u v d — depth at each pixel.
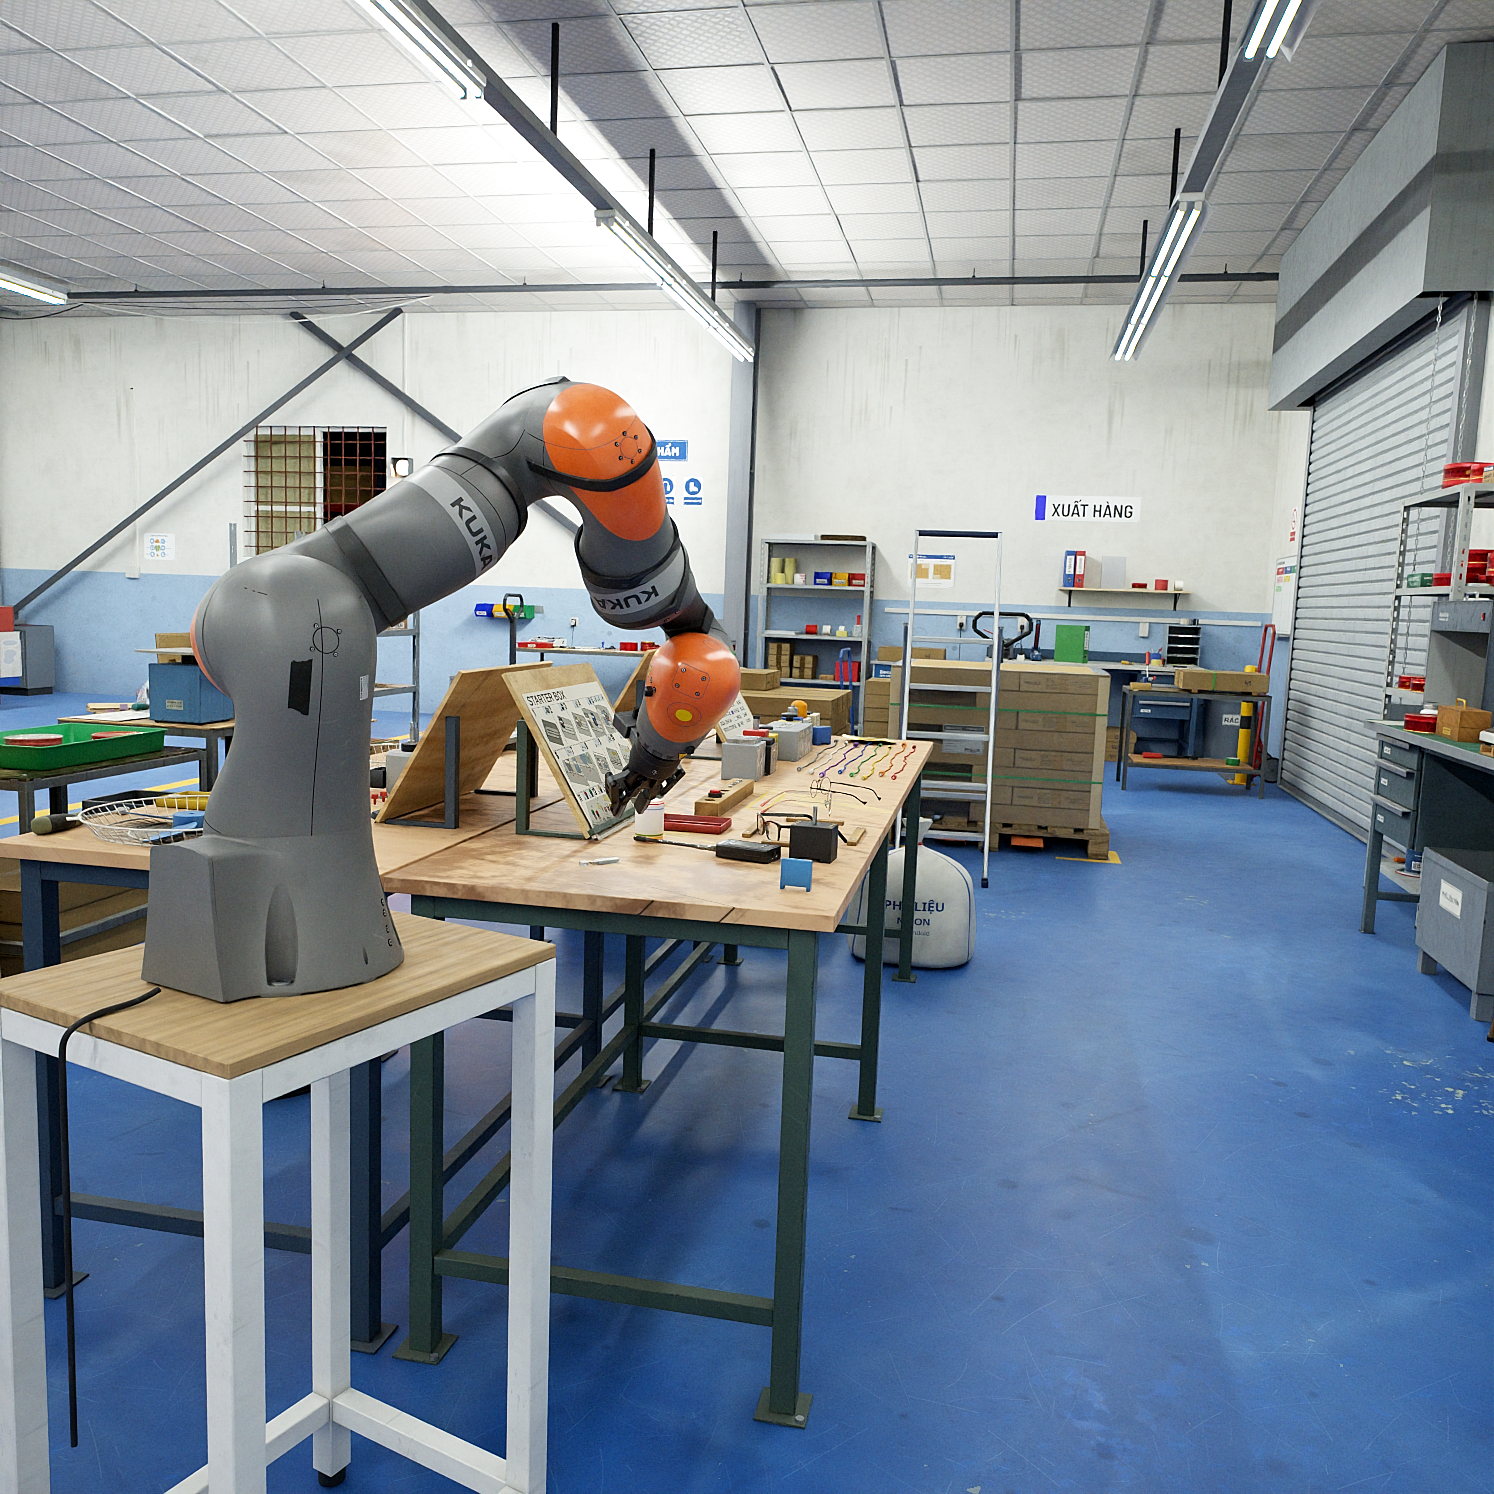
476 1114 2.947
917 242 9.092
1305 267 8.277
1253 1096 3.235
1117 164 7.353
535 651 11.090
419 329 11.997
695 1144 2.828
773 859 2.108
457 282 10.756
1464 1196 2.710
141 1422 1.828
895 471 11.210
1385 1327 2.194
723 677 1.669
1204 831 7.220
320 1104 1.644
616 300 11.199
